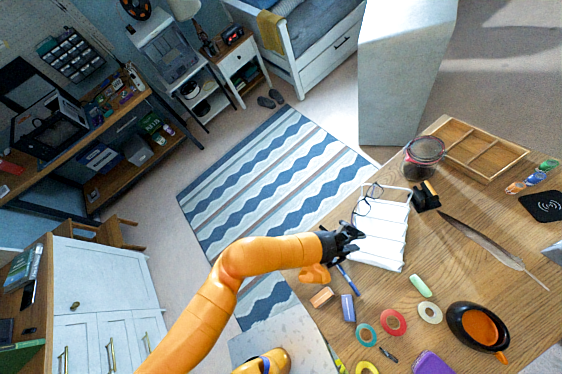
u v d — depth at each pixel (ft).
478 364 2.032
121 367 4.124
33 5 5.590
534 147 4.749
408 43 3.458
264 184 6.581
